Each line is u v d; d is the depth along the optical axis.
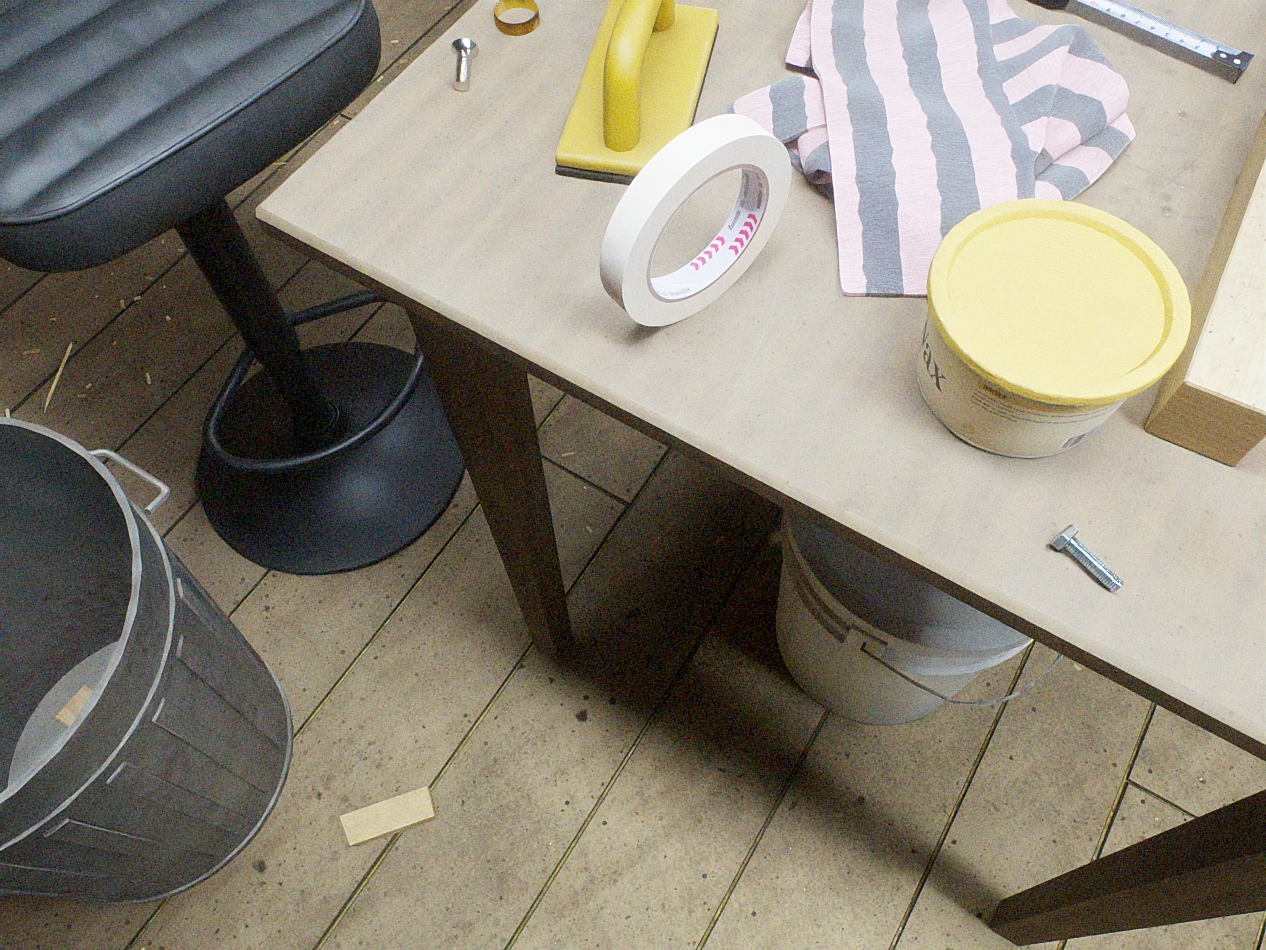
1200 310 0.507
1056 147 0.576
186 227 1.021
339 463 1.405
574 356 0.531
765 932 1.163
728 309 0.545
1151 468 0.493
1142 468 0.493
